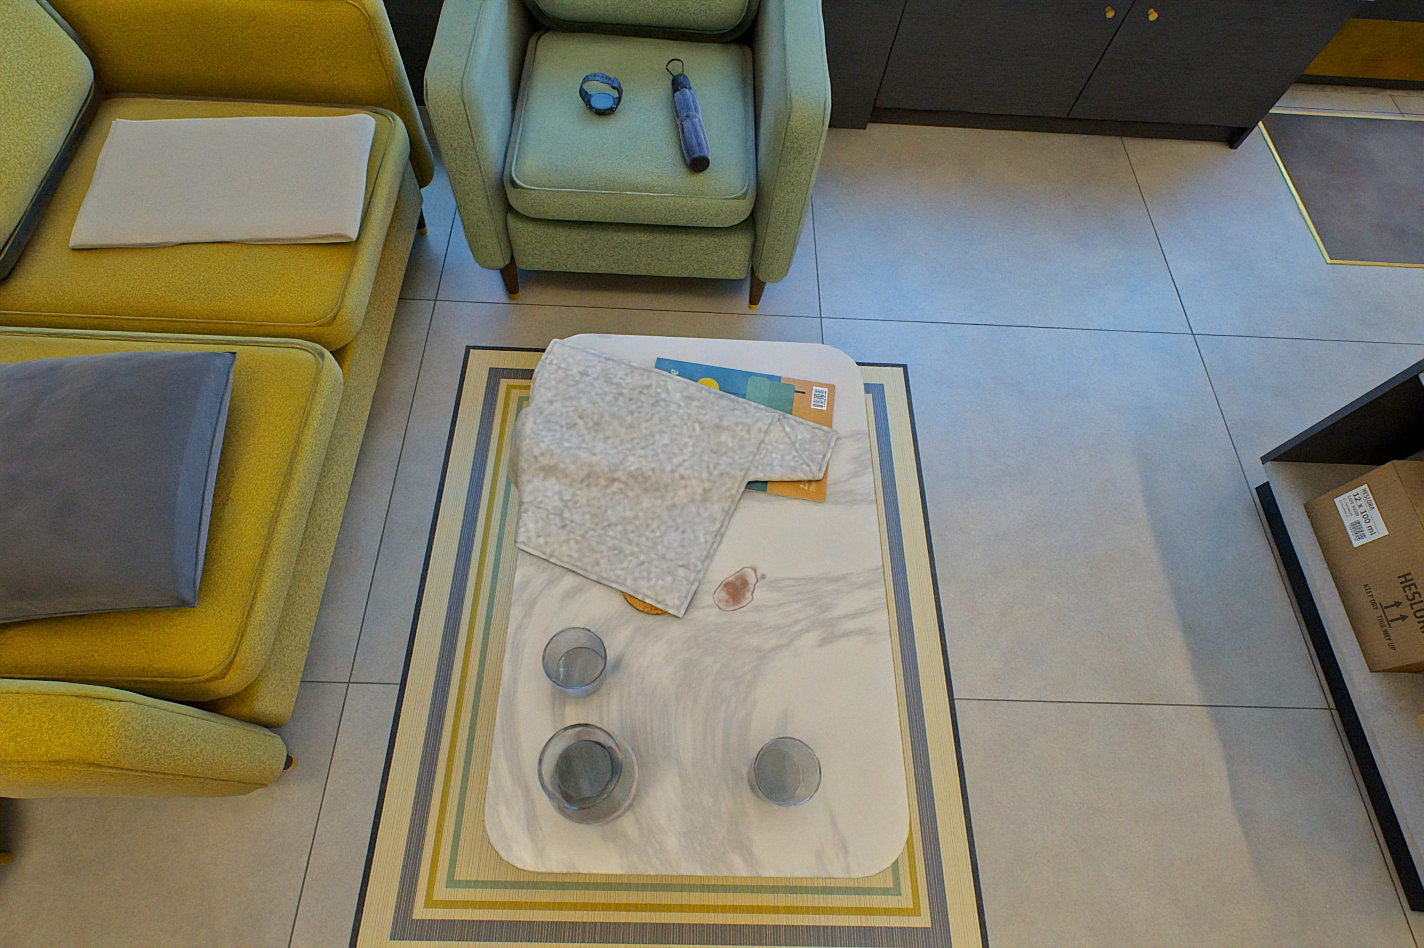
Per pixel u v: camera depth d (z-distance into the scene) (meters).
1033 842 1.252
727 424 1.082
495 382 1.617
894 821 0.870
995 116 2.050
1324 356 1.768
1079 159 2.049
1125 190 2.000
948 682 1.363
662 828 0.855
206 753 0.893
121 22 1.303
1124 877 1.234
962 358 1.714
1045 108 1.990
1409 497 1.254
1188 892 1.228
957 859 1.230
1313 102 2.216
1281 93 1.938
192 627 0.938
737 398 1.121
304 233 1.210
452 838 1.209
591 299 1.741
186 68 1.385
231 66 1.381
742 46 1.585
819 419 1.115
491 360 1.643
